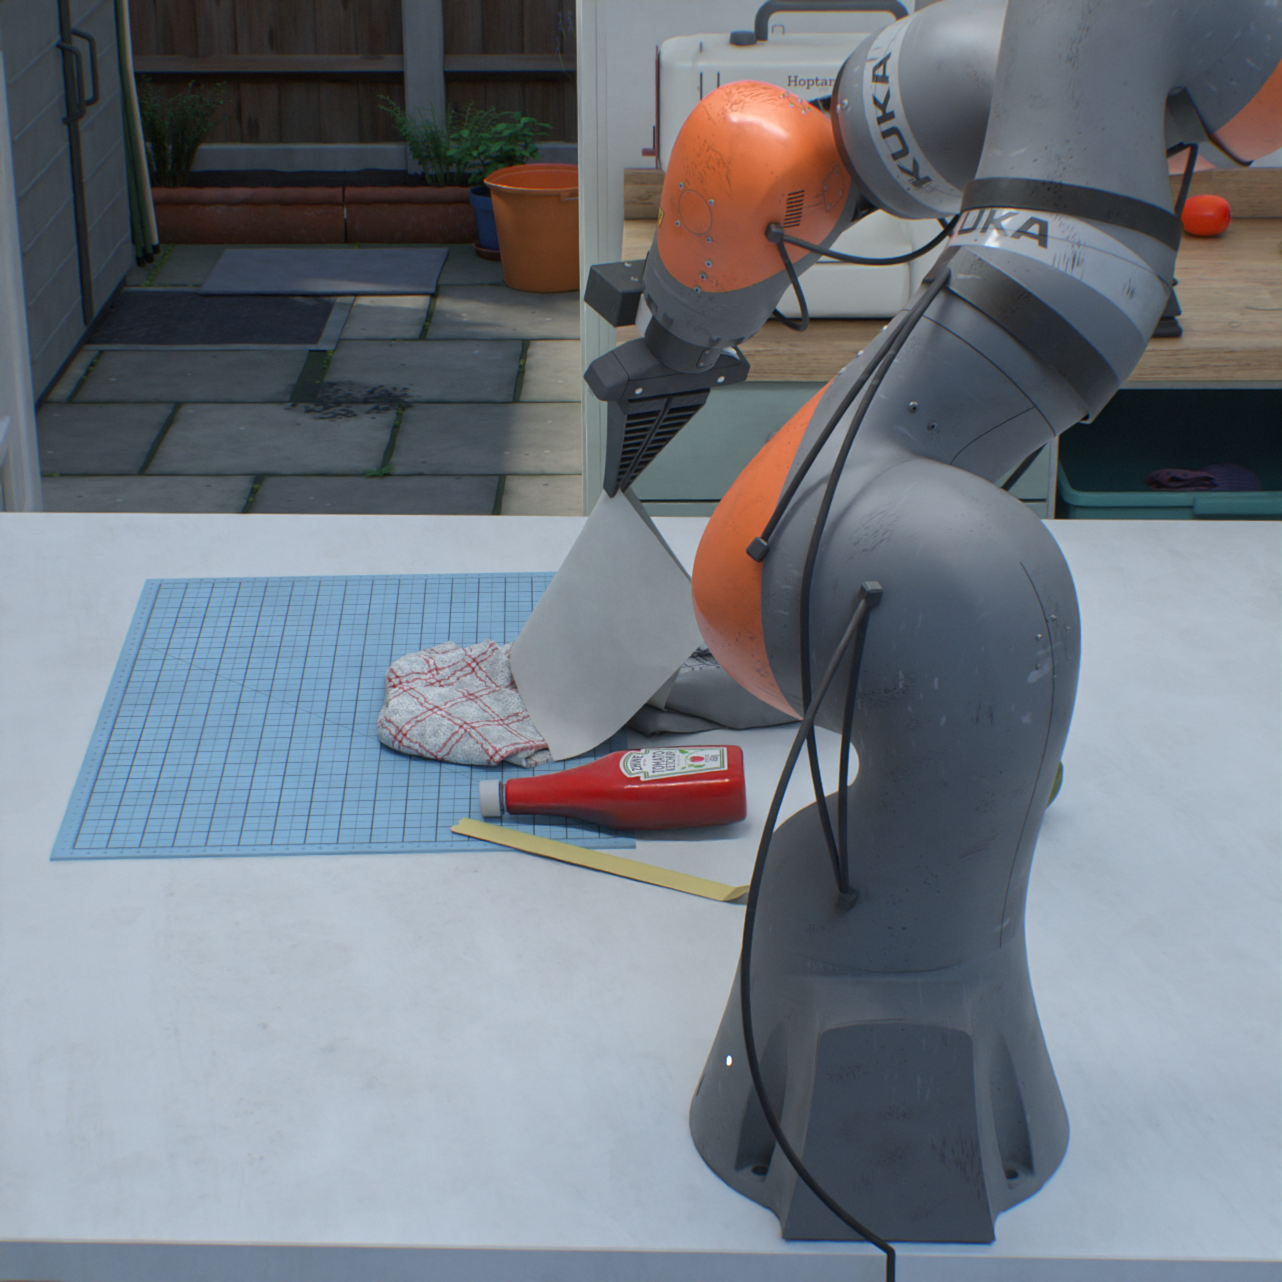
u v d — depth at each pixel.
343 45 7.305
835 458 1.649
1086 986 1.980
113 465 5.440
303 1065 1.887
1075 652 1.630
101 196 6.279
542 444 5.548
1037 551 1.613
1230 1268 1.678
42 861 2.170
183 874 2.149
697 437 3.007
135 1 7.269
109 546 2.817
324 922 2.075
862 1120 1.657
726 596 1.663
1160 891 2.113
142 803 2.259
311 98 7.360
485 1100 1.845
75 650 2.565
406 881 2.136
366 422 5.680
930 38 1.837
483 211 6.816
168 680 2.492
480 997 1.971
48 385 5.838
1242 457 3.515
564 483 5.326
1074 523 2.863
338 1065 1.887
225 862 2.167
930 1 3.525
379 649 2.555
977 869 1.654
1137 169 1.664
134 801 2.262
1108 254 1.654
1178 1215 1.718
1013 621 1.587
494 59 7.294
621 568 2.280
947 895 1.656
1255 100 1.726
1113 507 3.076
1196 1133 1.803
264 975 2.002
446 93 7.342
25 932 2.064
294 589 2.696
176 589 2.698
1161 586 2.698
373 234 7.035
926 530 1.593
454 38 7.290
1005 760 1.613
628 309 2.170
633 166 3.468
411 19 7.220
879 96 1.862
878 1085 1.648
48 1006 1.963
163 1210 1.729
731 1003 1.774
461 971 2.005
